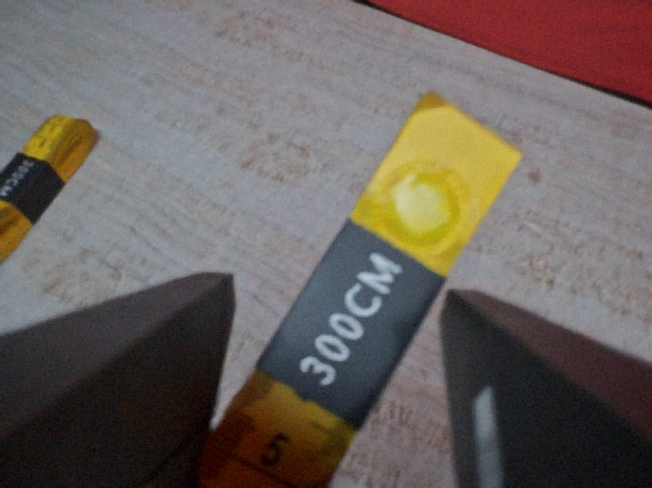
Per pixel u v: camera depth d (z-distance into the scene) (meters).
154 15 0.392
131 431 0.052
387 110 0.339
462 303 0.092
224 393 0.255
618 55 0.321
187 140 0.333
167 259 0.292
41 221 0.307
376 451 0.240
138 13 0.394
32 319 0.277
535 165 0.314
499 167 0.096
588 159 0.314
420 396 0.251
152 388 0.058
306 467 0.089
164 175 0.320
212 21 0.386
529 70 0.351
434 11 0.363
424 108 0.097
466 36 0.364
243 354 0.264
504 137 0.325
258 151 0.326
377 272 0.095
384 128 0.332
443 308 0.106
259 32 0.379
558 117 0.331
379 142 0.326
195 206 0.308
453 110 0.094
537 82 0.346
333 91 0.348
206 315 0.082
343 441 0.091
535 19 0.327
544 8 0.319
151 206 0.309
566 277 0.278
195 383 0.078
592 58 0.330
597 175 0.309
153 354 0.057
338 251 0.095
